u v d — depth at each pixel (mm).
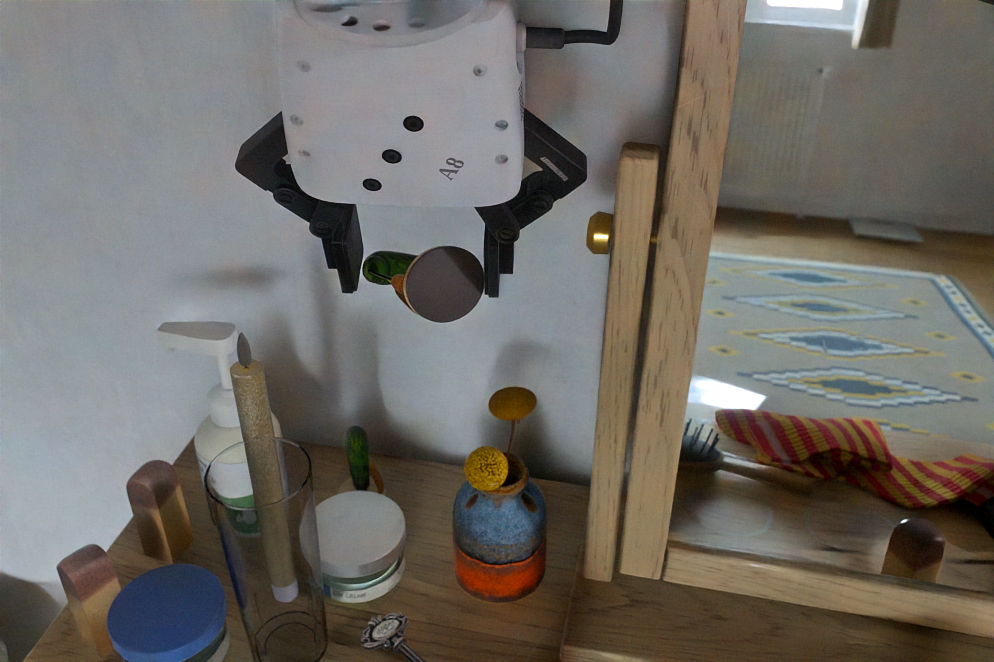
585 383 710
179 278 739
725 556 582
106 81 655
